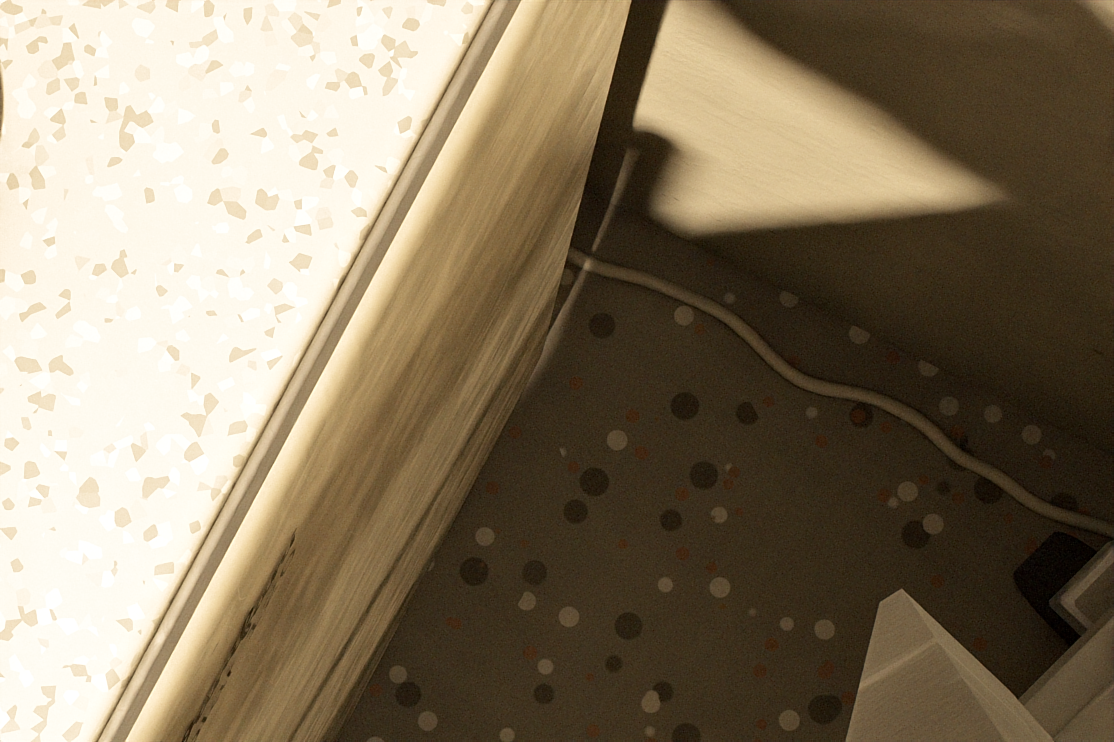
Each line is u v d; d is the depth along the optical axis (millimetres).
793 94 989
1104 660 1056
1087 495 1264
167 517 438
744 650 1268
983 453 1269
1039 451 1267
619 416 1283
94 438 440
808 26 910
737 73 999
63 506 439
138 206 444
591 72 662
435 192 477
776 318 1283
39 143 446
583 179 855
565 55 569
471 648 1277
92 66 446
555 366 1288
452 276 578
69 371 442
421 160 443
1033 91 859
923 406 1273
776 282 1277
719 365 1282
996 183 967
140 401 440
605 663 1272
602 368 1286
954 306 1155
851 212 1098
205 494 438
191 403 440
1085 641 1063
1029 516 1265
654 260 1290
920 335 1233
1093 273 1010
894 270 1149
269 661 629
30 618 438
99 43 447
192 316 441
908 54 886
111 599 437
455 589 1281
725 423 1279
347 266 442
